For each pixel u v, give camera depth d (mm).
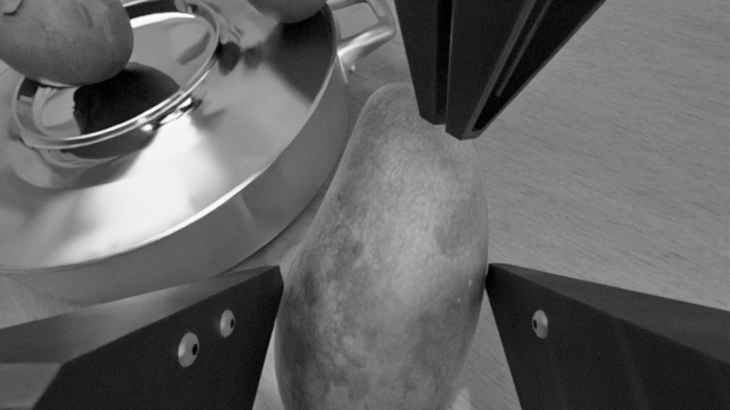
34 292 256
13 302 255
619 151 238
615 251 206
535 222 223
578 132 251
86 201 209
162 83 250
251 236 221
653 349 51
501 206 232
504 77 86
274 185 210
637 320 56
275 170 205
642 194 221
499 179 242
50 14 203
